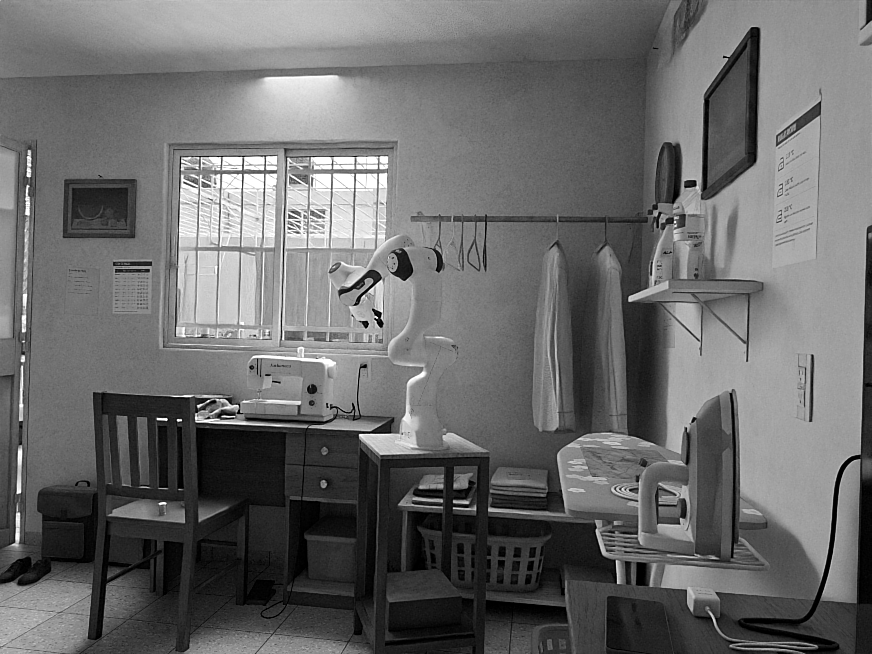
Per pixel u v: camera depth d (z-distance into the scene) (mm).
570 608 882
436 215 3202
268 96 3331
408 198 3222
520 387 3136
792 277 1239
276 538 3306
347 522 3129
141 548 3178
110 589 2954
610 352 2538
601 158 3090
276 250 3353
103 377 3450
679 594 940
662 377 2477
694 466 1103
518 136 3147
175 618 2683
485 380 3161
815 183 1145
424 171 3212
